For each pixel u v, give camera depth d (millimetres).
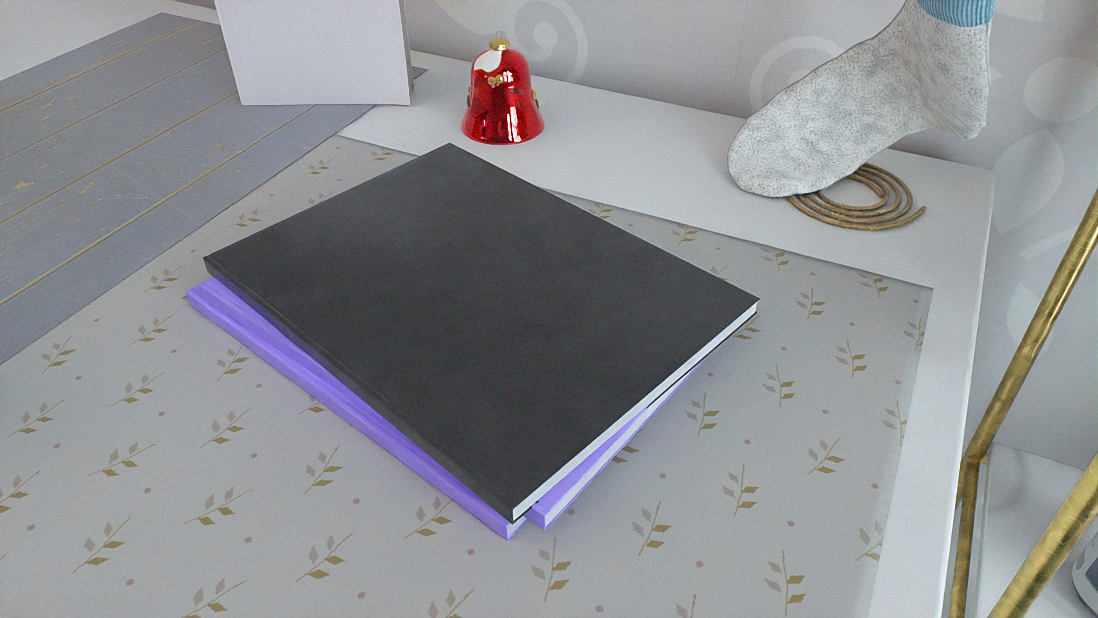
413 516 330
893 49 462
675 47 617
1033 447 683
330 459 353
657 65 632
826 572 311
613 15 624
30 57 688
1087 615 543
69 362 401
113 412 374
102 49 698
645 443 360
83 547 320
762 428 367
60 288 444
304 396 382
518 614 298
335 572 311
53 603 301
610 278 405
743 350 407
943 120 458
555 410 337
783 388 386
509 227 440
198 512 332
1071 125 528
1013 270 601
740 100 619
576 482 320
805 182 510
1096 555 527
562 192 522
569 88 640
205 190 522
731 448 358
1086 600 538
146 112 607
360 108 611
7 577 309
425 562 314
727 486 342
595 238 432
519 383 349
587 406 338
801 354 404
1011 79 528
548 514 311
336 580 308
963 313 429
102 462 352
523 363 358
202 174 537
